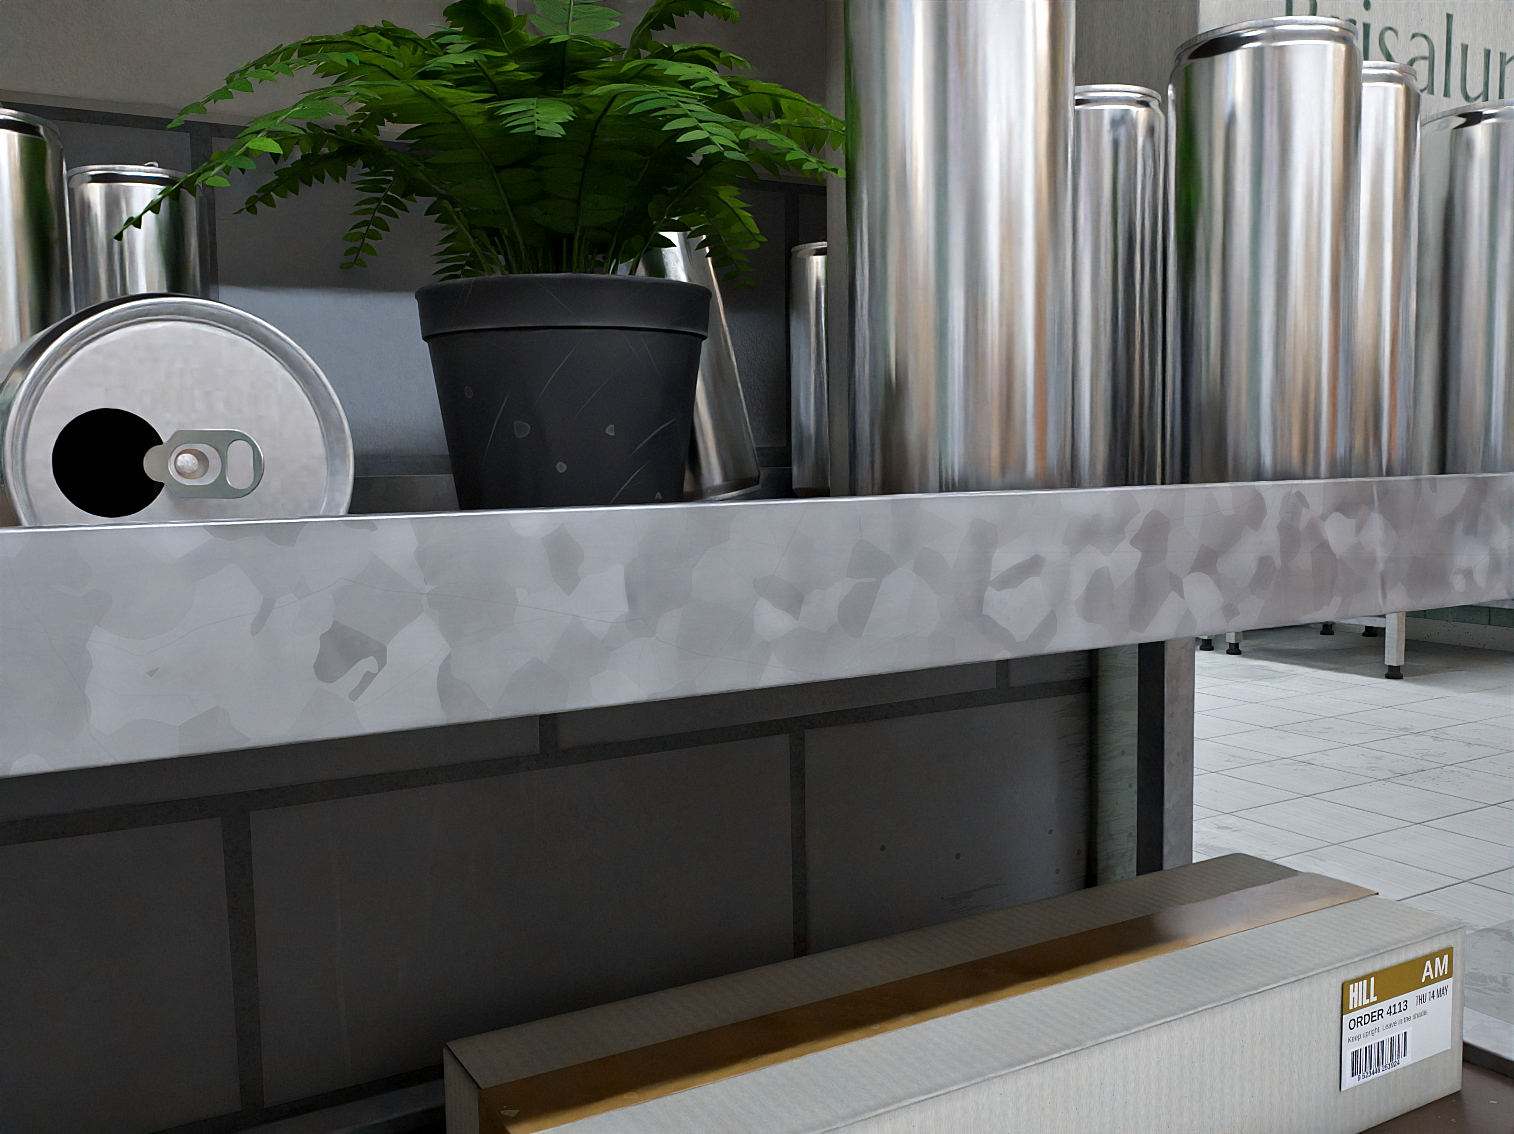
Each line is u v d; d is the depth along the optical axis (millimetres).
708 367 681
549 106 431
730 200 593
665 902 934
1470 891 1756
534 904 884
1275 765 2468
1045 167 311
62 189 488
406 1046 846
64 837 741
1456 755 2523
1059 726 1111
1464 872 1833
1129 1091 638
